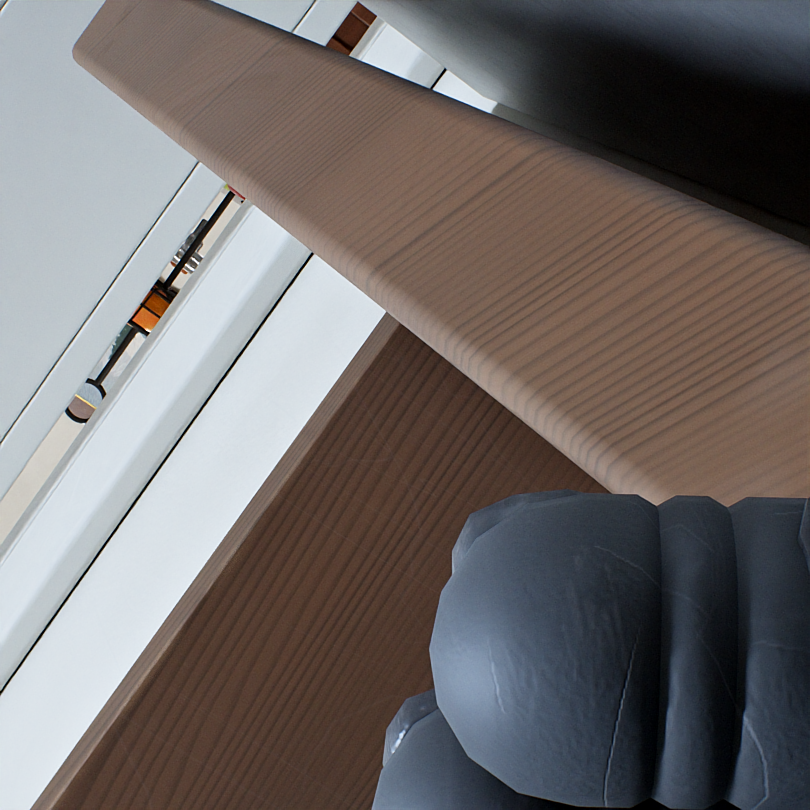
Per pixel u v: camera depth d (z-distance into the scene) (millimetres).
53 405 955
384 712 787
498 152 359
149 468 911
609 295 294
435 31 729
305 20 943
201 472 869
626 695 92
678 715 92
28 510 983
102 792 765
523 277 321
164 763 768
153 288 2235
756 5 366
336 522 763
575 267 308
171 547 848
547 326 305
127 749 763
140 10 692
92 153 932
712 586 92
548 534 96
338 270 401
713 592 92
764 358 251
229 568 757
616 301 292
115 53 685
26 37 912
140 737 763
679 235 287
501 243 336
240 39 555
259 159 475
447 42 736
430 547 776
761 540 94
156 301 2242
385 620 778
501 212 343
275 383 857
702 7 399
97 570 907
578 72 591
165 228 949
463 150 373
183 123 553
